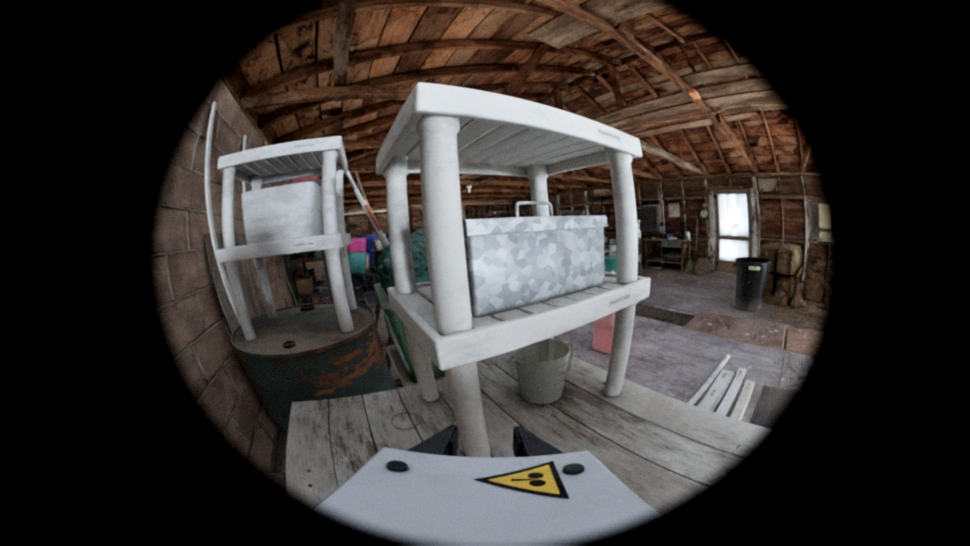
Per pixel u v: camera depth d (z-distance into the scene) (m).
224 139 0.792
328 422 0.414
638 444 0.326
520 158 0.574
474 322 0.337
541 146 0.481
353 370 0.627
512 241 0.369
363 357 0.675
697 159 3.903
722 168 3.764
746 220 3.561
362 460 0.315
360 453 0.334
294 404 0.448
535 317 0.325
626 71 2.961
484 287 0.353
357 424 0.428
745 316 2.052
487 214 12.674
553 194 8.582
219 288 0.807
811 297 1.685
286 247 0.570
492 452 0.370
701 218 4.576
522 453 0.107
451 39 1.593
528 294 0.391
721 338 1.775
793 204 2.516
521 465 0.056
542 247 0.396
